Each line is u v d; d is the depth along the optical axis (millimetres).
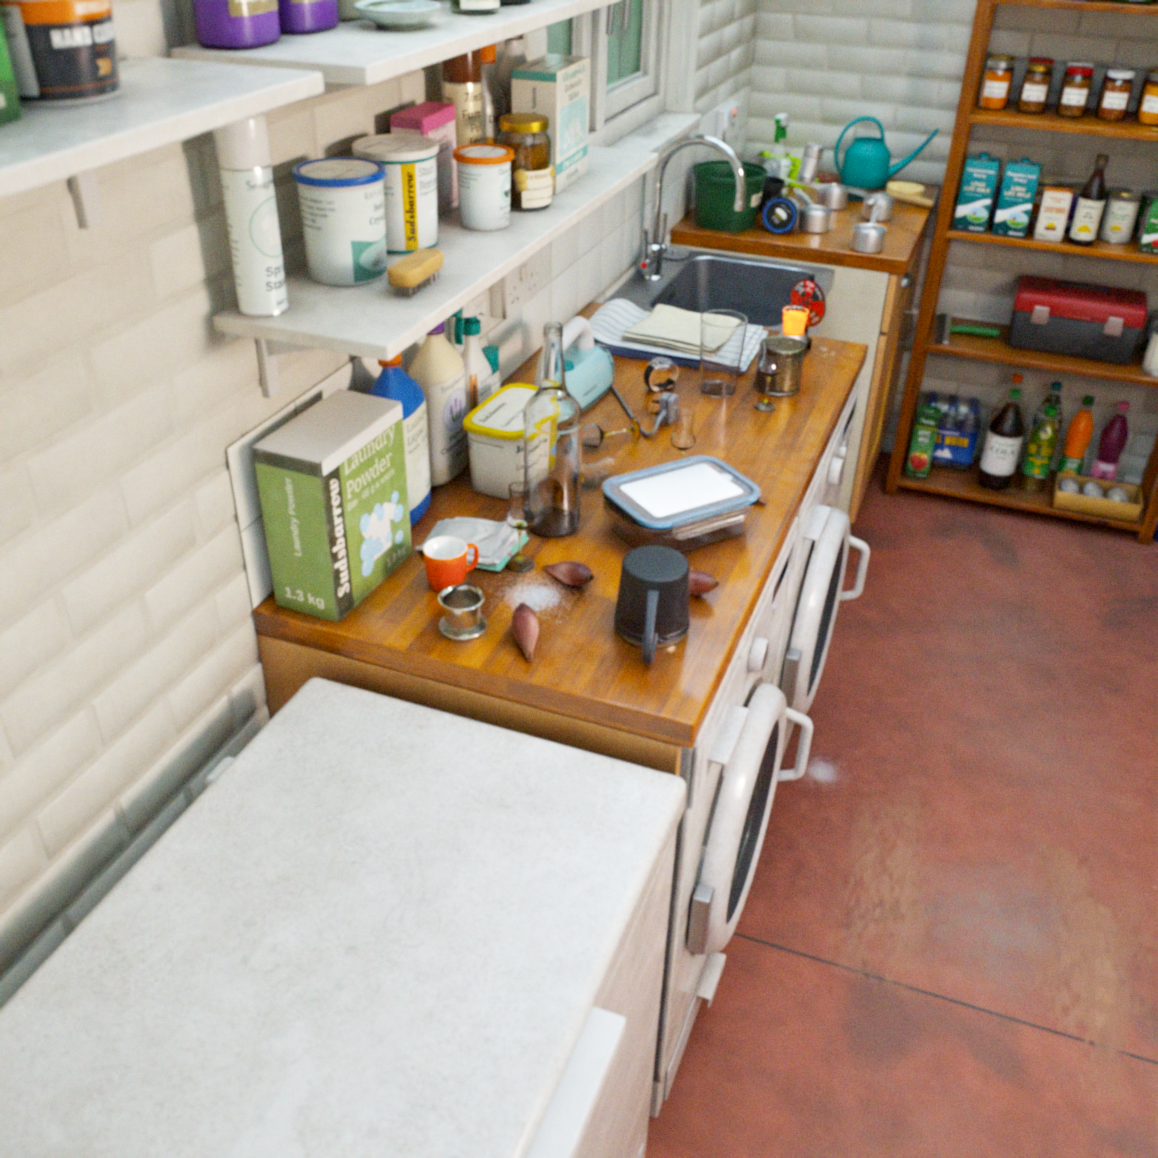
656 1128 1878
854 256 2860
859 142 3324
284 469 1398
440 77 1688
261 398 1439
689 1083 1947
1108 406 3588
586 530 1707
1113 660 2970
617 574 1608
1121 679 2903
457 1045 1051
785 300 2887
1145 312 3202
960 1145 1860
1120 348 3268
